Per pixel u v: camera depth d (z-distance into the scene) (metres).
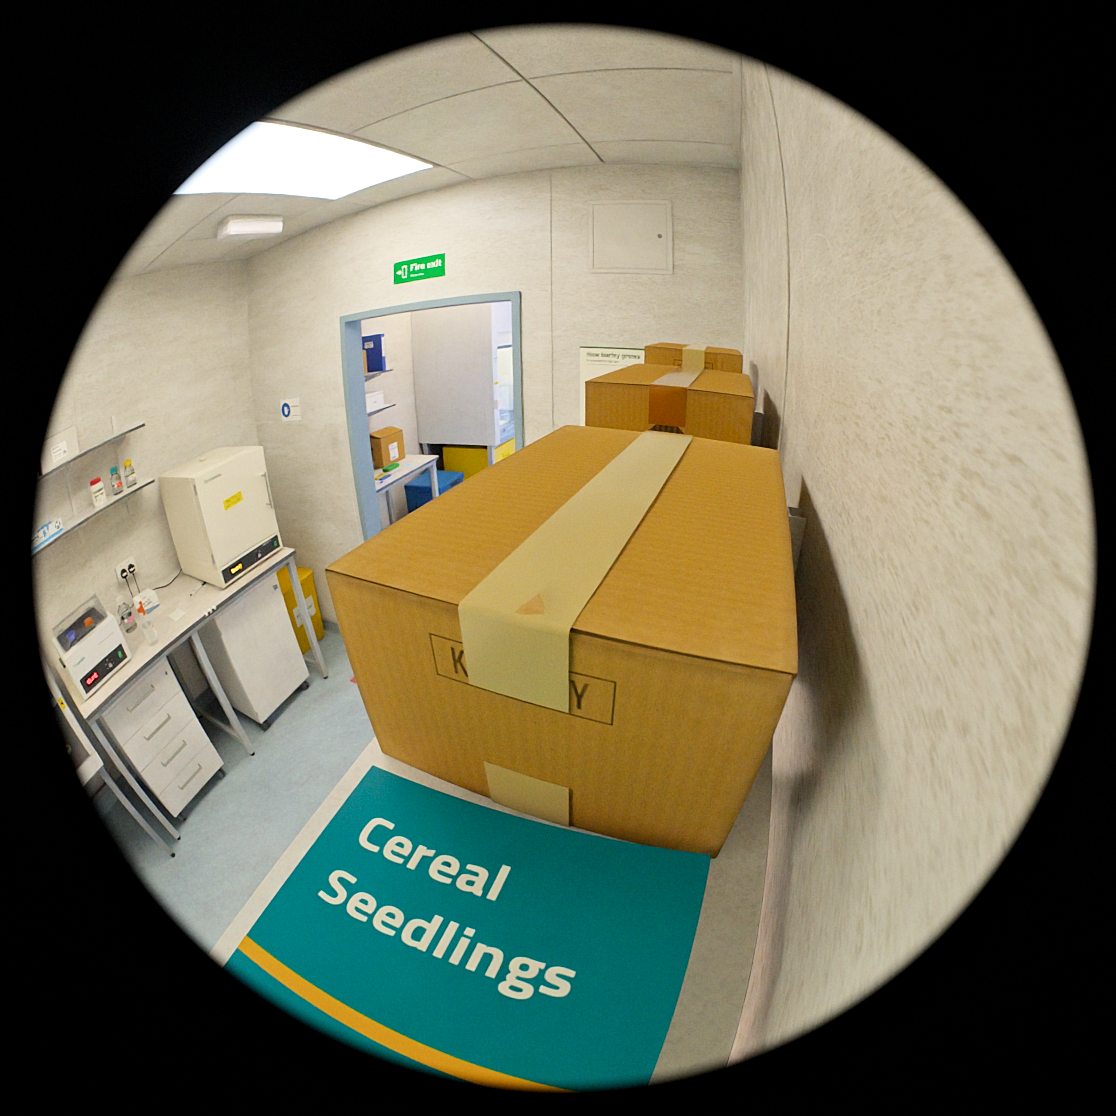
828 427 0.325
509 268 1.828
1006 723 0.073
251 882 1.429
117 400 1.535
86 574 1.494
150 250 1.149
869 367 0.219
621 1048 0.106
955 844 0.076
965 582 0.112
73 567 1.398
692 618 0.190
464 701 0.227
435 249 1.862
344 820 0.210
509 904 0.176
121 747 1.319
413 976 0.135
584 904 0.177
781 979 0.145
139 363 1.614
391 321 3.793
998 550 0.092
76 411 1.264
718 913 0.188
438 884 0.183
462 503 0.303
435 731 0.250
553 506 0.295
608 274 1.733
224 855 1.511
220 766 1.915
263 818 1.783
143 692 1.461
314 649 2.677
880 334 0.194
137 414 1.703
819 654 0.289
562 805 0.236
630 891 0.182
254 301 2.244
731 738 0.178
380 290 2.024
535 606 0.197
